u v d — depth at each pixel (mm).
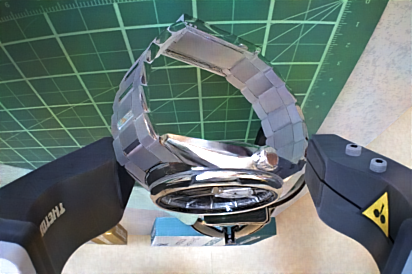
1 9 100
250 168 89
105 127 188
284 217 620
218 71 138
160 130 194
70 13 108
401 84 162
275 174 94
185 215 337
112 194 101
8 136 192
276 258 587
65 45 123
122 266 553
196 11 113
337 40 128
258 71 132
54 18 109
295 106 130
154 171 94
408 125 738
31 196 78
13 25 109
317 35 125
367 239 91
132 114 92
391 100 178
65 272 535
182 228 424
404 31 124
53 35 117
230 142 91
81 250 555
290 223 616
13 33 113
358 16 115
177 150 86
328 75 150
